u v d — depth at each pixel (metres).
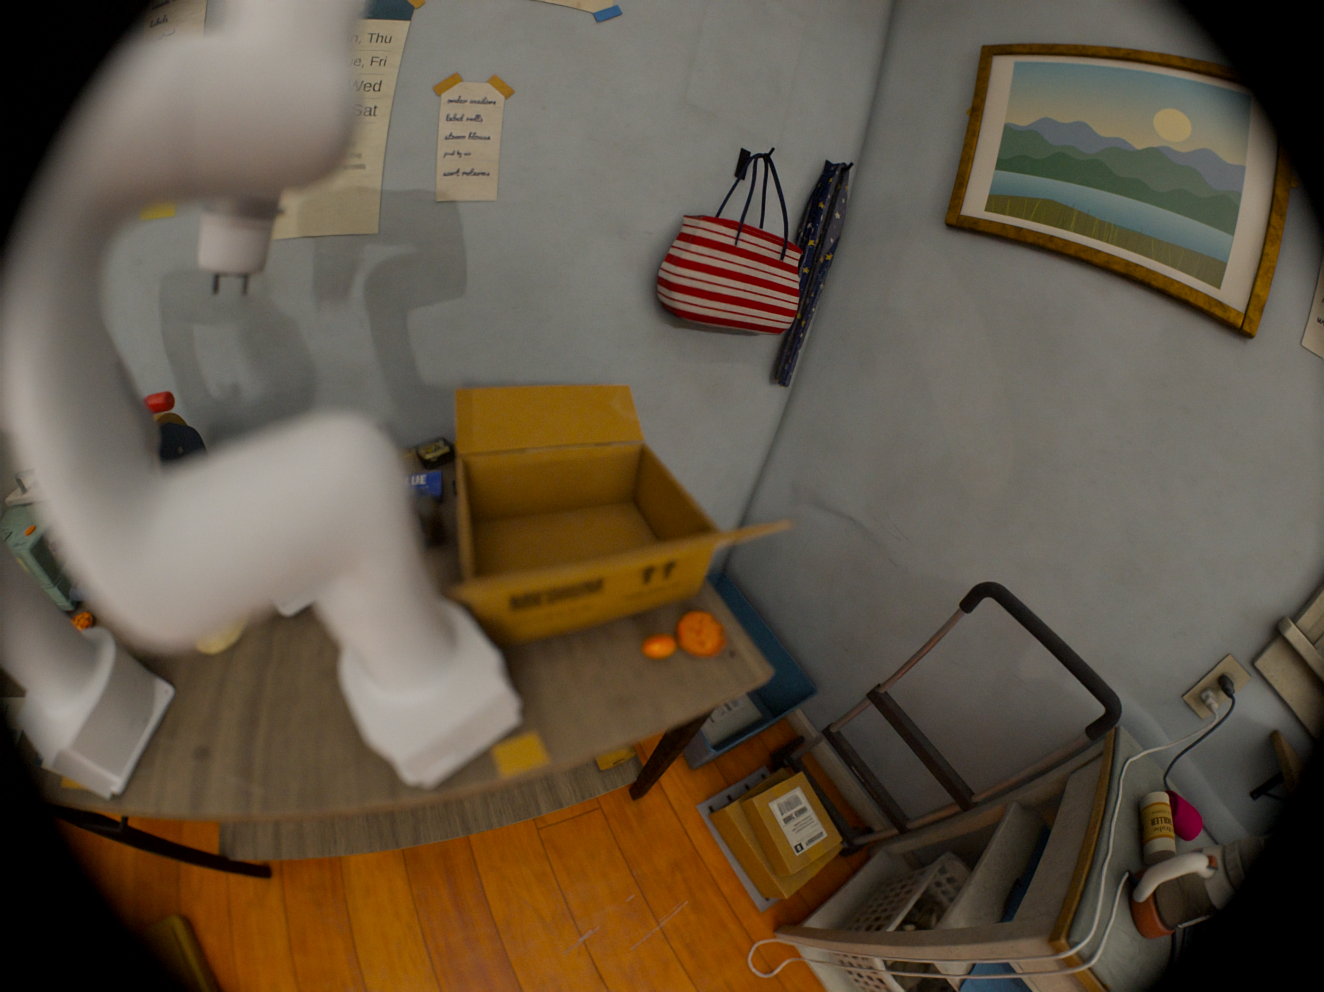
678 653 0.390
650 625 0.416
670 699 0.341
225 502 0.089
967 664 0.623
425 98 0.319
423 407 0.605
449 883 0.528
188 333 0.292
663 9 0.349
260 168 0.072
